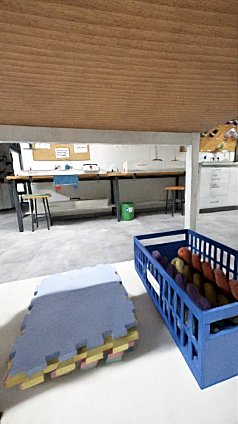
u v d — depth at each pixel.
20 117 0.483
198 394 0.278
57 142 0.584
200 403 0.268
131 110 0.464
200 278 0.500
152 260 0.454
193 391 0.281
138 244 0.580
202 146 2.804
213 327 0.362
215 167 2.288
